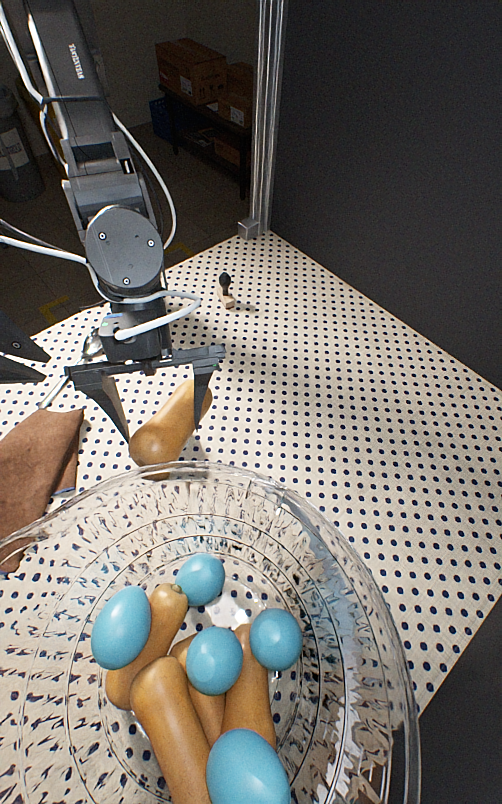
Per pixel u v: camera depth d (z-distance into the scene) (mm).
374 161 622
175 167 2680
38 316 1851
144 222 291
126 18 2384
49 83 346
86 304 1906
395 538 532
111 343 289
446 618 479
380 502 560
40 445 567
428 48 482
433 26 466
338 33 555
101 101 349
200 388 394
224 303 761
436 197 578
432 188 575
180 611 407
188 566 444
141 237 292
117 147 334
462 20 443
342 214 731
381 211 663
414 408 653
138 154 2769
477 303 621
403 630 471
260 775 284
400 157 586
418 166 573
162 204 2419
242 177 2334
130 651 355
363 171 647
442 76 487
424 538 533
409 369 700
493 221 536
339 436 618
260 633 377
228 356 704
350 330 750
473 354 680
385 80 542
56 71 349
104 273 289
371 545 526
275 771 289
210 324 748
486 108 471
